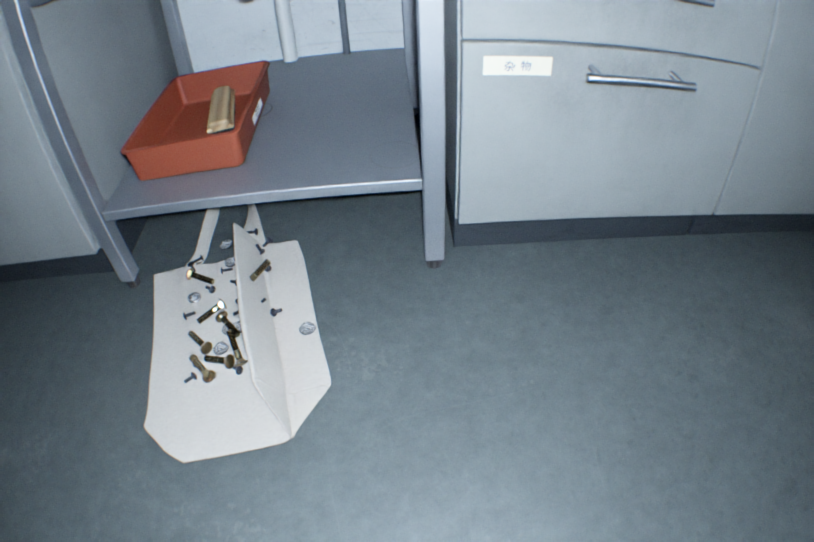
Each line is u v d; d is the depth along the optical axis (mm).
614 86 597
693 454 568
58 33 602
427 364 709
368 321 769
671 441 587
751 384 629
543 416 638
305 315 780
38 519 522
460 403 662
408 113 857
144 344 753
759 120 619
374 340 743
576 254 847
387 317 773
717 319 723
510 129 650
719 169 694
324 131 829
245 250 835
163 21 1000
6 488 549
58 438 622
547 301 777
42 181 652
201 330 767
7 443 606
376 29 1087
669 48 549
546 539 518
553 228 849
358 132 818
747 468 536
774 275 781
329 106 895
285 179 734
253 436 635
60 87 634
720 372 652
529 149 674
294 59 1056
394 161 750
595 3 512
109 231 745
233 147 737
